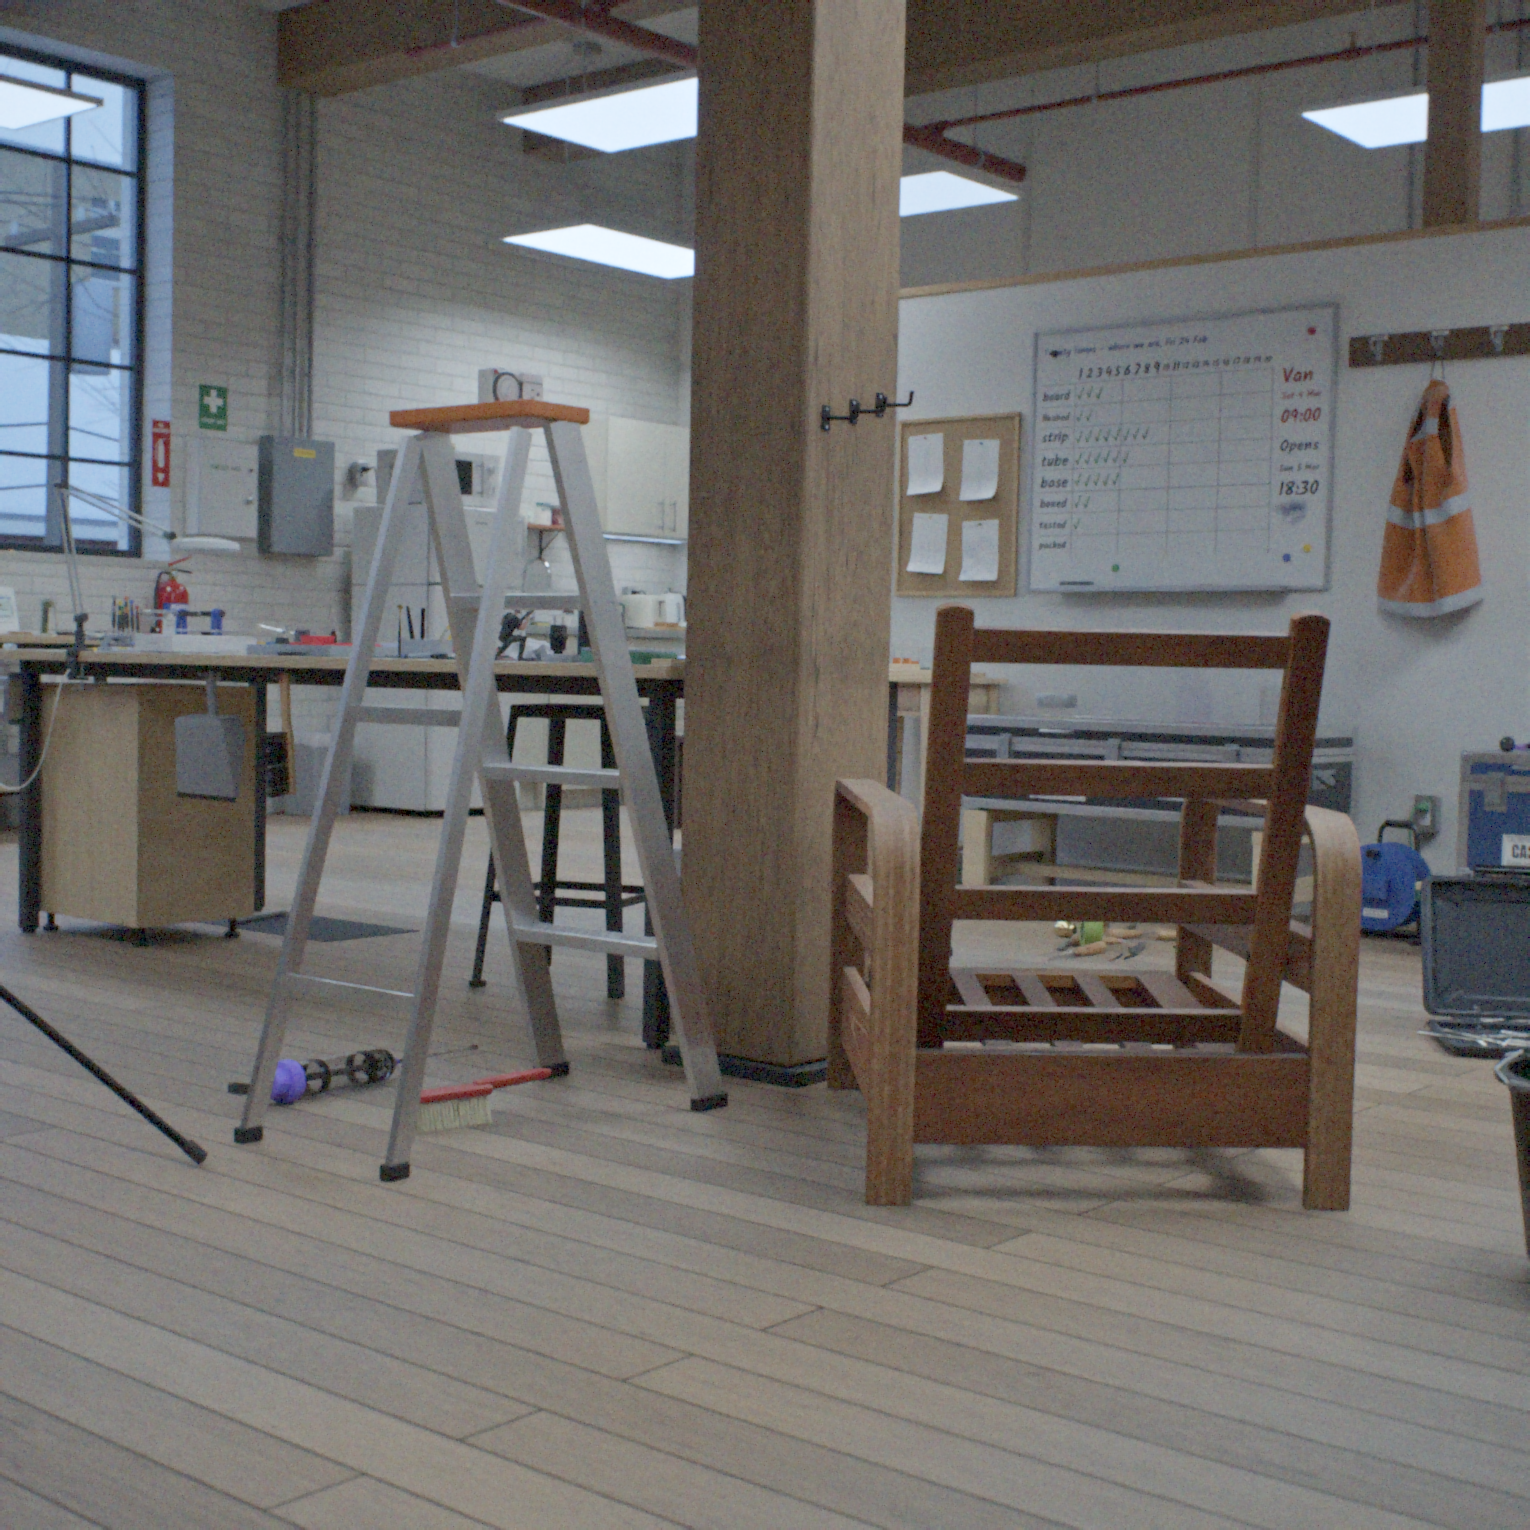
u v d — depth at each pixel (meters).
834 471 3.766
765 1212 2.885
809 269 3.686
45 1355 2.237
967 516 7.285
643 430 11.095
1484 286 6.115
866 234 3.805
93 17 8.851
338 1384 2.170
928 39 9.144
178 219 9.222
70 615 8.907
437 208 10.367
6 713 5.421
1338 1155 2.956
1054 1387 2.208
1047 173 10.210
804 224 3.683
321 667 4.571
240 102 9.442
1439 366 6.207
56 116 7.865
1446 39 6.179
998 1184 3.069
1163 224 9.812
